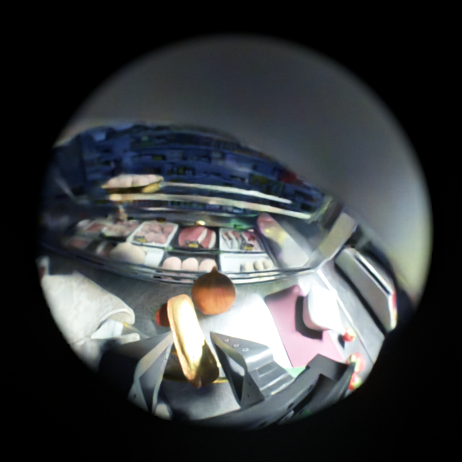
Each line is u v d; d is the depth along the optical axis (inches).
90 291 2.97
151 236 18.14
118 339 2.03
